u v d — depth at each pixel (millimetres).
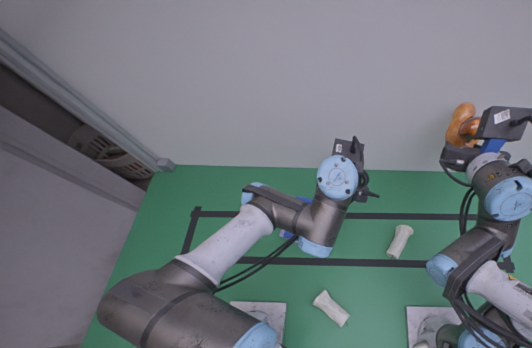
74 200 1079
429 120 567
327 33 395
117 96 526
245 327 194
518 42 400
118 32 403
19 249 915
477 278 283
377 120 571
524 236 680
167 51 430
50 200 995
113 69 466
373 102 523
